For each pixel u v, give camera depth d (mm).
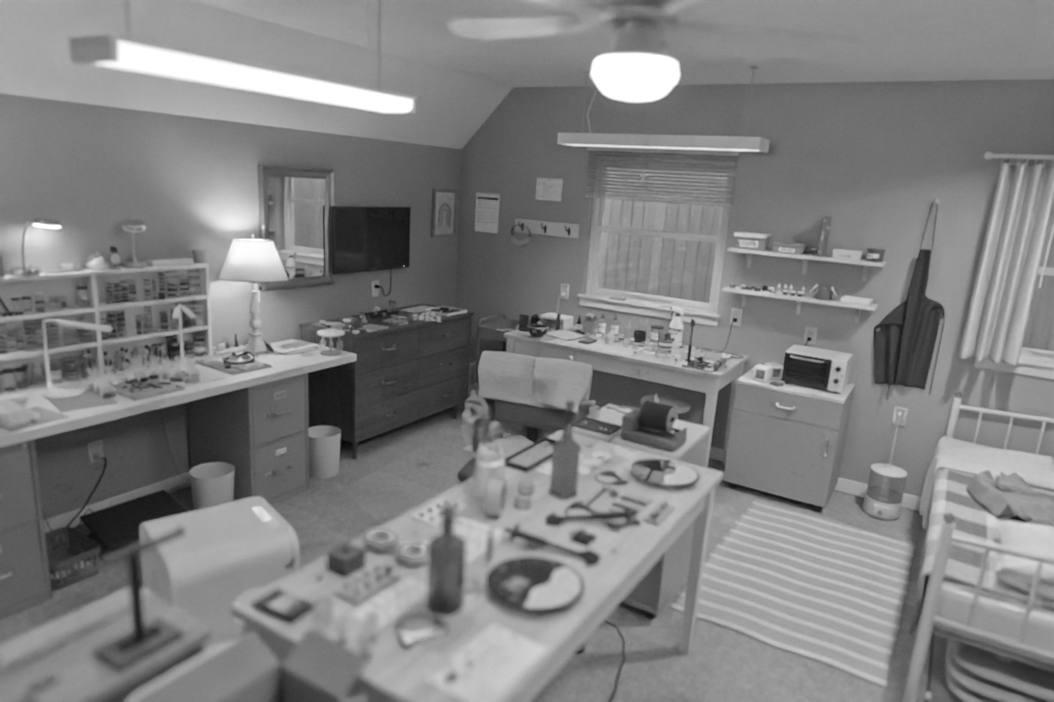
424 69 4407
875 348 4217
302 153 4244
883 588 3360
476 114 5221
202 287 3737
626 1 1661
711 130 4515
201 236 3778
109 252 3385
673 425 2906
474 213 5572
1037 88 3630
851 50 3221
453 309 5244
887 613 3156
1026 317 3655
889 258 4114
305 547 3411
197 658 1453
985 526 2934
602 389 5246
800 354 4124
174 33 3144
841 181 4176
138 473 3708
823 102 4154
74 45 1936
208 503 3549
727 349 4704
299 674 1457
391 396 4596
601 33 3196
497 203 5441
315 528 3597
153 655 1482
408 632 1608
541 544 1990
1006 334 3780
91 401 3039
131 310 3506
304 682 1447
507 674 1491
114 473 3598
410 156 5050
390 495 4020
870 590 3335
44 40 2823
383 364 4475
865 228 4152
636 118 4758
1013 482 3204
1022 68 3380
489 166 5426
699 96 4518
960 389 4040
